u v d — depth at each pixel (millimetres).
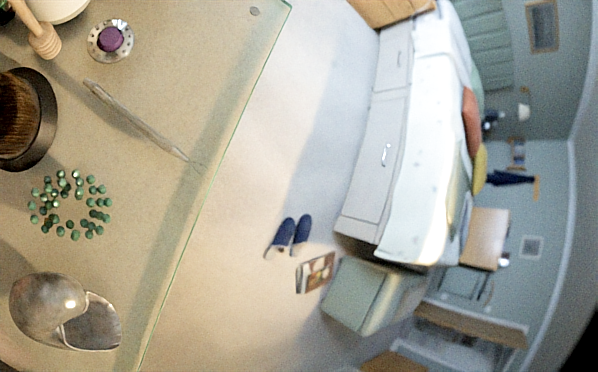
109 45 129
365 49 1549
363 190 1203
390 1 1259
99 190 130
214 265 958
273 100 1119
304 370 1281
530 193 1507
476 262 1695
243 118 1039
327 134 1299
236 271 1010
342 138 1366
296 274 1191
